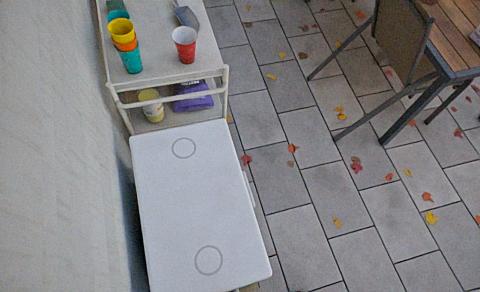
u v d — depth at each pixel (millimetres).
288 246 1824
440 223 1977
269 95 2326
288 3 2774
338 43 2605
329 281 1761
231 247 1029
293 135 2167
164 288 959
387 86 2445
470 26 1717
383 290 1767
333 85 2402
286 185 1993
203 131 1215
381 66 2538
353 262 1819
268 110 2244
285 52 2513
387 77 2487
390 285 1783
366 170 2096
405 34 1662
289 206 1932
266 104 2267
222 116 1530
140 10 1374
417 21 1508
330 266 1797
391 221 1952
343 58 2538
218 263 1004
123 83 1156
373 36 2092
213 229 1049
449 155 2209
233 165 1161
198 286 969
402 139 2234
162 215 1056
